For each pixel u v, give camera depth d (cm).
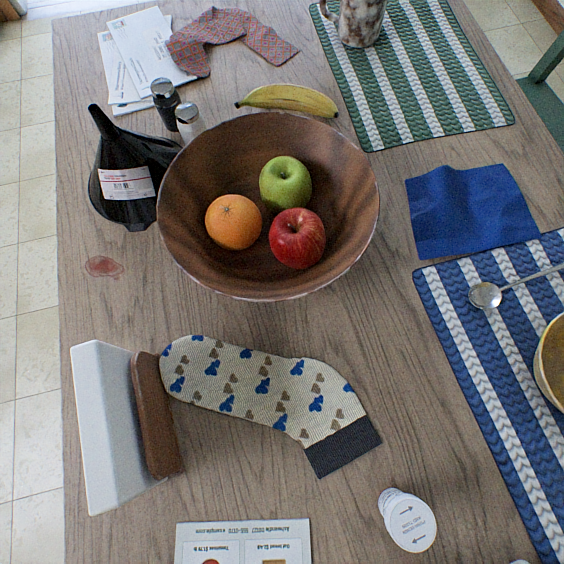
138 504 40.1
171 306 48.3
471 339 45.4
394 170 55.0
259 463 41.3
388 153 56.2
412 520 32.3
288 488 40.3
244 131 49.8
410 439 41.8
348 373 44.6
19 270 133.3
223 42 65.9
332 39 65.3
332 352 45.6
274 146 51.4
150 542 38.8
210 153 49.4
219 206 44.9
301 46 65.2
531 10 175.2
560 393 42.1
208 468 41.3
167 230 43.7
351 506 39.5
